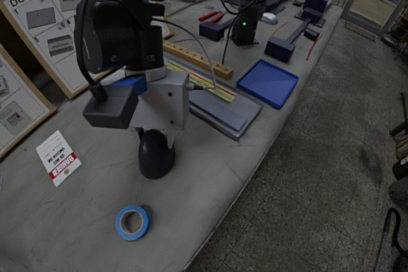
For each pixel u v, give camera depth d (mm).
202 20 696
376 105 1564
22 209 279
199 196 309
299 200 1068
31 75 519
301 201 1064
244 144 367
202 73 477
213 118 398
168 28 595
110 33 147
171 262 250
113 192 310
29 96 360
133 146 363
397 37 2359
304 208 1039
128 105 156
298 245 920
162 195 309
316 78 1750
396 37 2373
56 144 363
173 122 255
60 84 409
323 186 1113
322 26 711
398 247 753
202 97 420
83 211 288
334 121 1428
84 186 313
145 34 188
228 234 969
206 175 331
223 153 356
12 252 232
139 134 303
